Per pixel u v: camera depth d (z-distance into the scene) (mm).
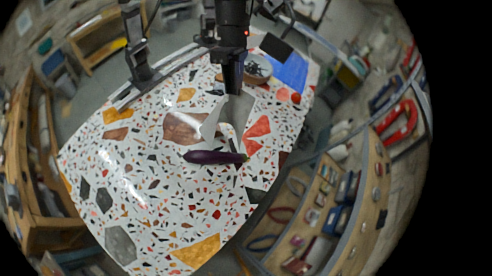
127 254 278
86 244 687
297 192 1021
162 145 477
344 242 180
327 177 678
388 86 430
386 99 451
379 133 498
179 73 648
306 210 592
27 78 618
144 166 437
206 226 359
